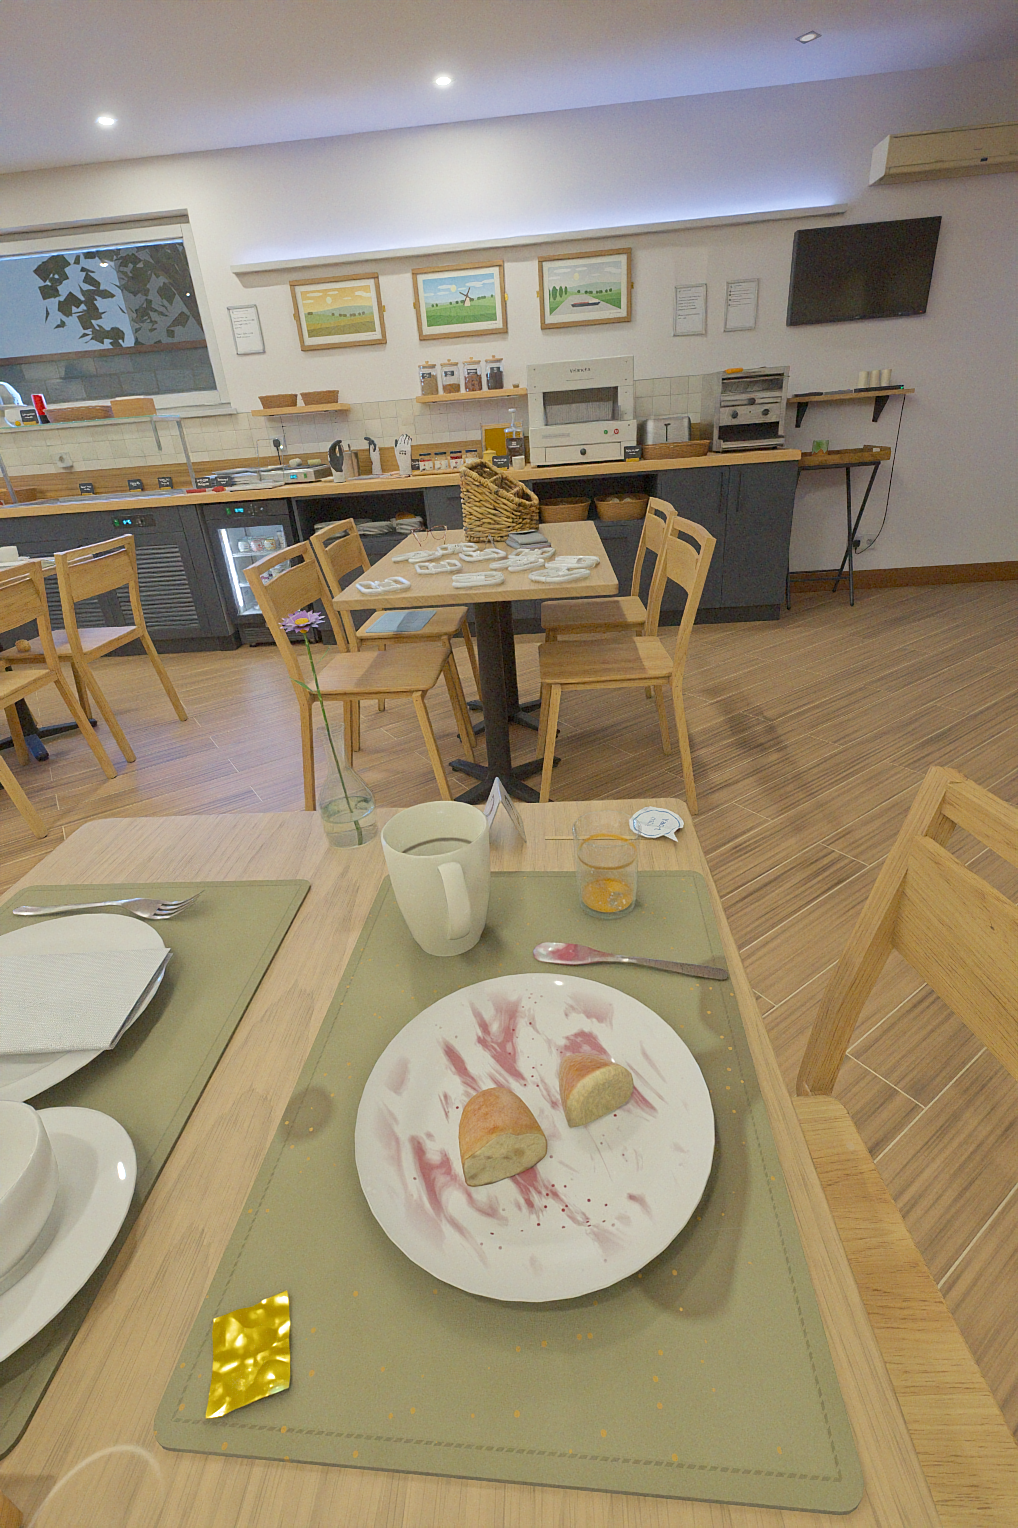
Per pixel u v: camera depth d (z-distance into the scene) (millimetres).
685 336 3905
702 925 568
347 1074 461
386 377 4073
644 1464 280
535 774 2465
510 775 2322
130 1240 378
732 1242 352
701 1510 270
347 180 3667
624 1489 274
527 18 2676
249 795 2478
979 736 2483
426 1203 364
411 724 2965
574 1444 287
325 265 3837
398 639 2582
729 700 2951
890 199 3588
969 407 3991
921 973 632
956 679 2980
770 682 3105
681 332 3893
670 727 2745
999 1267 989
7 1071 475
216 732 3043
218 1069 477
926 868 608
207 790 2538
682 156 3553
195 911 635
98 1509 282
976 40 3127
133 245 3942
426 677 2089
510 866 669
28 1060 482
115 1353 331
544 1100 425
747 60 3143
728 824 2082
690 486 3633
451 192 3667
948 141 3323
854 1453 279
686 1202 352
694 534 1963
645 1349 314
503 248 3765
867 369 3932
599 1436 289
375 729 2944
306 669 3775
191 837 762
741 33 2909
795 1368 304
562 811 755
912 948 641
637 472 3615
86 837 779
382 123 3488
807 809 2126
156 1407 311
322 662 3870
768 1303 327
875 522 4295
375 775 2549
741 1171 384
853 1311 325
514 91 3261
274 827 769
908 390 3814
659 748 2582
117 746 2980
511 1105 385
